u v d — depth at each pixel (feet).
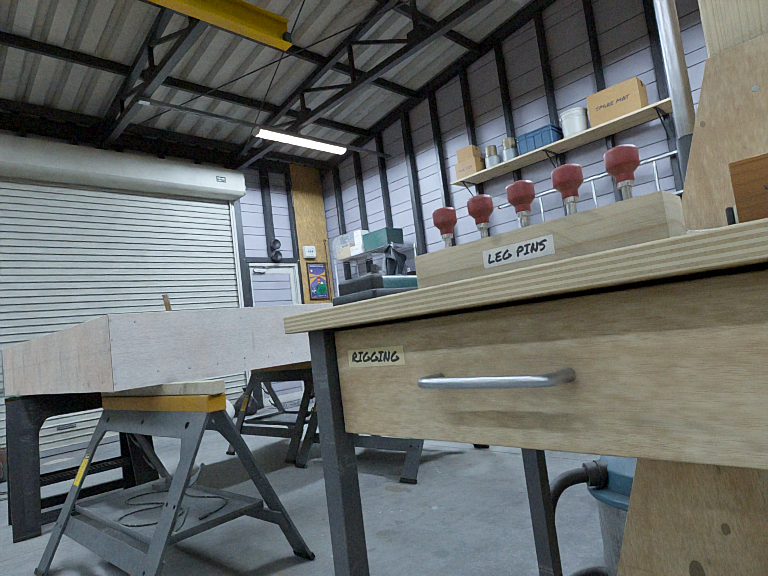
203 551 6.742
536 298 1.425
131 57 16.126
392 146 22.798
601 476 3.565
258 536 7.035
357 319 1.658
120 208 19.014
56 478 8.790
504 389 1.390
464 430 1.495
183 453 5.356
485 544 5.887
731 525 2.391
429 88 20.688
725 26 2.395
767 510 2.288
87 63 15.224
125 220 19.081
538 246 1.366
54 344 7.360
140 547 7.180
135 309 18.857
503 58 18.475
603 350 1.189
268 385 14.002
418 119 21.611
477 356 1.453
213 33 15.676
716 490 2.431
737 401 1.000
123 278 18.723
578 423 1.240
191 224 20.882
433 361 1.575
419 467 9.530
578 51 16.468
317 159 25.503
